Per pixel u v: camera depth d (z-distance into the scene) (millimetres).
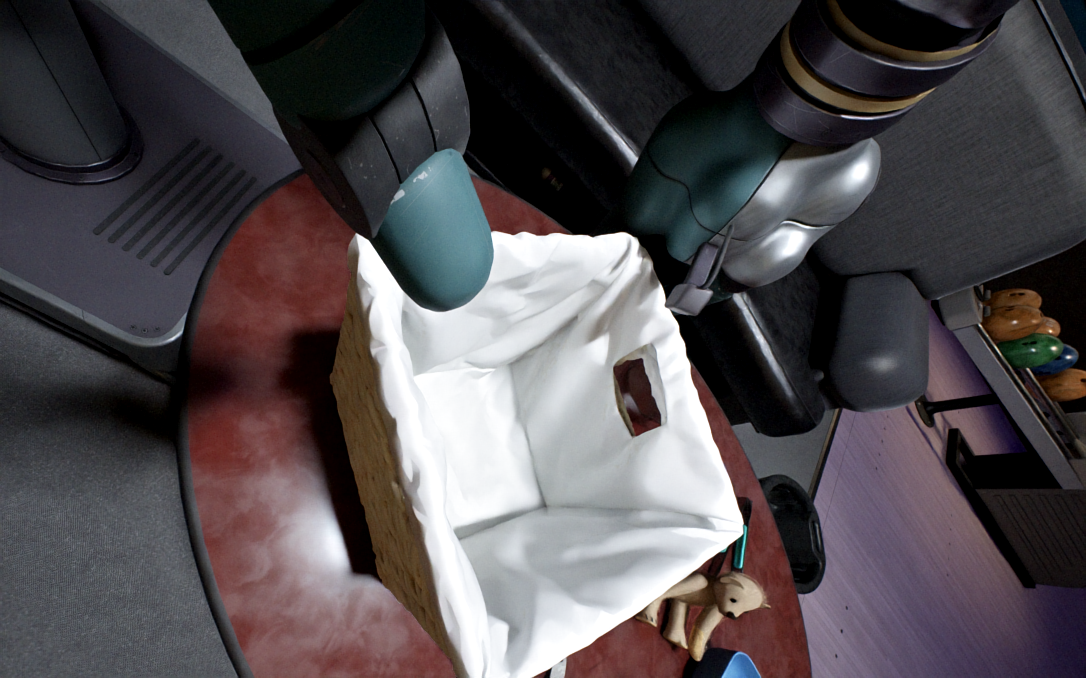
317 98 57
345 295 396
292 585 318
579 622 187
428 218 76
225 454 318
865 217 1026
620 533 266
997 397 2246
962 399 2375
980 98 820
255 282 360
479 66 914
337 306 389
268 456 332
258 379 342
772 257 243
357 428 287
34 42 395
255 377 341
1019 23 750
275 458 334
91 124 491
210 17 981
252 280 359
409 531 203
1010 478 2390
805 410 985
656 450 283
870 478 1982
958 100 837
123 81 586
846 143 191
